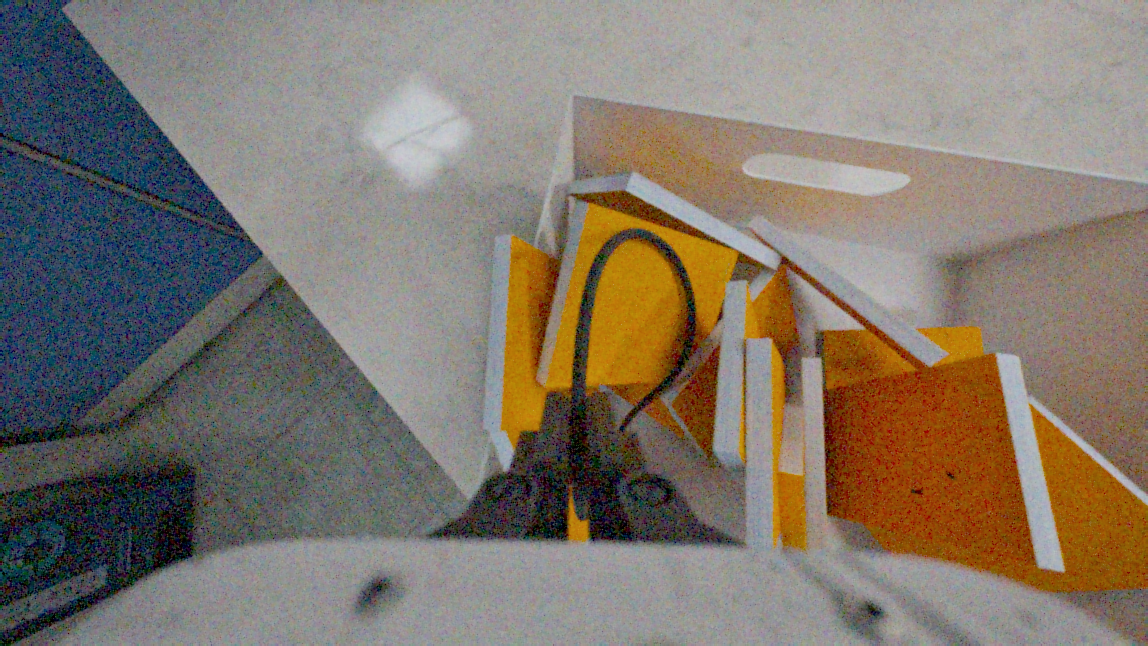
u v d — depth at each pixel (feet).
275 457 3.403
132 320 2.813
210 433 3.477
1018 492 0.484
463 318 1.050
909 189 0.729
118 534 2.833
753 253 0.730
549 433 0.286
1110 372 0.645
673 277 0.646
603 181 0.690
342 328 1.073
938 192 0.719
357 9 1.201
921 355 0.590
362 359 1.057
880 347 0.874
